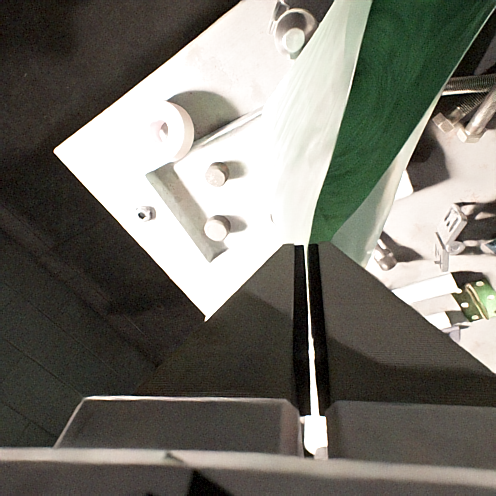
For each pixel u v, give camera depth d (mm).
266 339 55
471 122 401
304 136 117
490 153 439
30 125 1511
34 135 1535
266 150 209
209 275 624
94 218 1738
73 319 2006
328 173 317
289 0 384
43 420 1710
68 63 1342
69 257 1916
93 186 557
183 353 55
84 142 516
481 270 531
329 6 382
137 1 1194
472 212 484
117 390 2071
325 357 53
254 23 400
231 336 57
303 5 384
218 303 610
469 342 614
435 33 178
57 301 1969
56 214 1761
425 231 510
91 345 2038
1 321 1714
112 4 1211
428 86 140
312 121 111
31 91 1427
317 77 123
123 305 2069
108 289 2011
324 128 92
